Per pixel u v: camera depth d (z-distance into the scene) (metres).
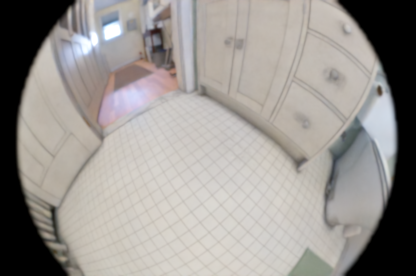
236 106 0.665
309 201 0.333
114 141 0.544
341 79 0.115
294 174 0.432
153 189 0.399
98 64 0.938
